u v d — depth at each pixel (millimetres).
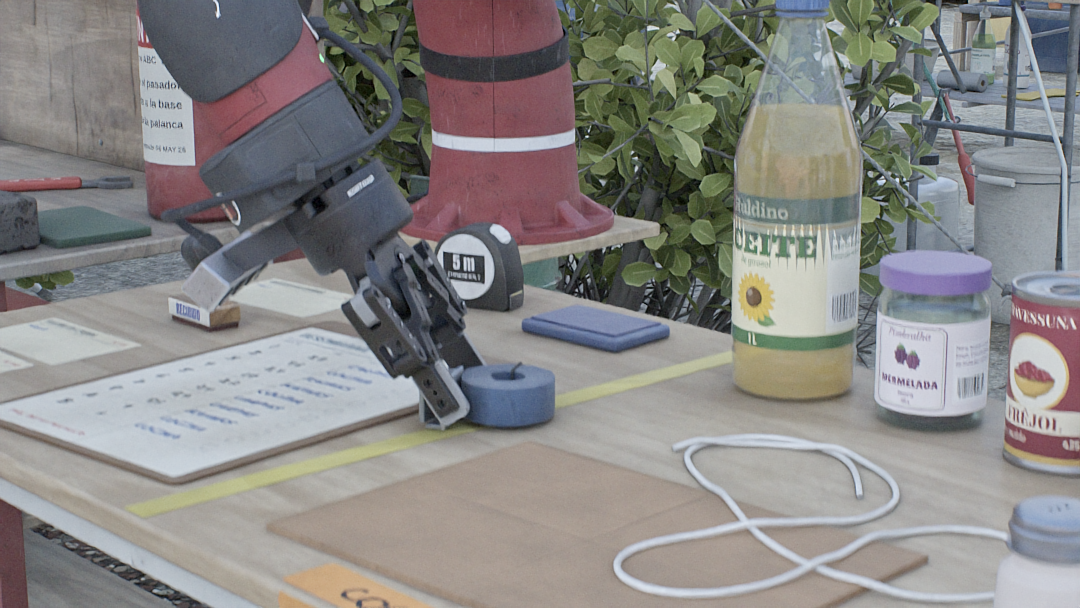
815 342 1317
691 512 1106
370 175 1249
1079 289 1173
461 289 1596
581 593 989
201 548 1067
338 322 1545
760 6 3127
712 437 1256
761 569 1020
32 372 1418
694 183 3292
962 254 1293
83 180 2169
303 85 1231
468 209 1809
